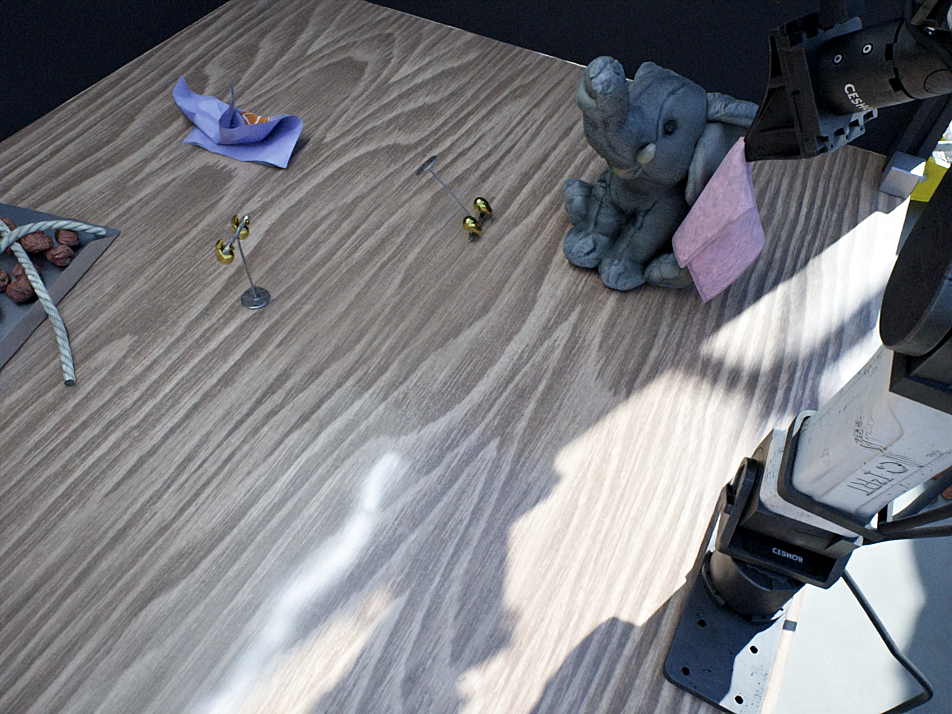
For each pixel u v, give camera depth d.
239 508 0.618
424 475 0.641
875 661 1.272
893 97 0.499
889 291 0.304
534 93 1.022
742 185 0.628
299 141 0.942
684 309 0.770
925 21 0.437
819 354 0.735
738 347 0.739
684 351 0.734
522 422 0.677
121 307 0.758
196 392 0.692
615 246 0.776
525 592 0.577
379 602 0.570
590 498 0.630
